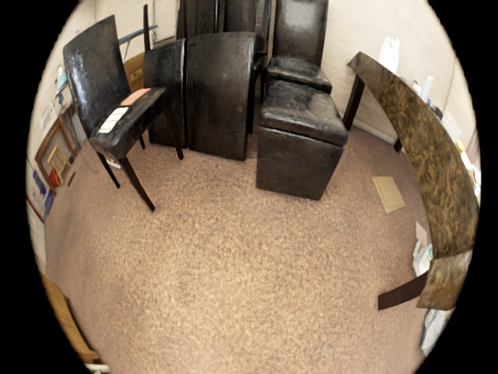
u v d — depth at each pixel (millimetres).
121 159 475
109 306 382
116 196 802
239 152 977
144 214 760
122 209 754
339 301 540
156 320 447
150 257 625
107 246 587
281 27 912
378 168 1076
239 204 845
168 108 739
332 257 677
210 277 618
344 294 557
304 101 638
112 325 321
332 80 1226
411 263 550
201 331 466
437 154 240
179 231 731
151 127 1025
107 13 606
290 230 768
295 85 758
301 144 627
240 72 741
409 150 448
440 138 211
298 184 792
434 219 243
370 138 1342
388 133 1305
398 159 1205
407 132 455
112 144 413
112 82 540
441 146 209
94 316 278
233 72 748
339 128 552
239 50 680
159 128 1016
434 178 263
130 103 560
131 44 1173
